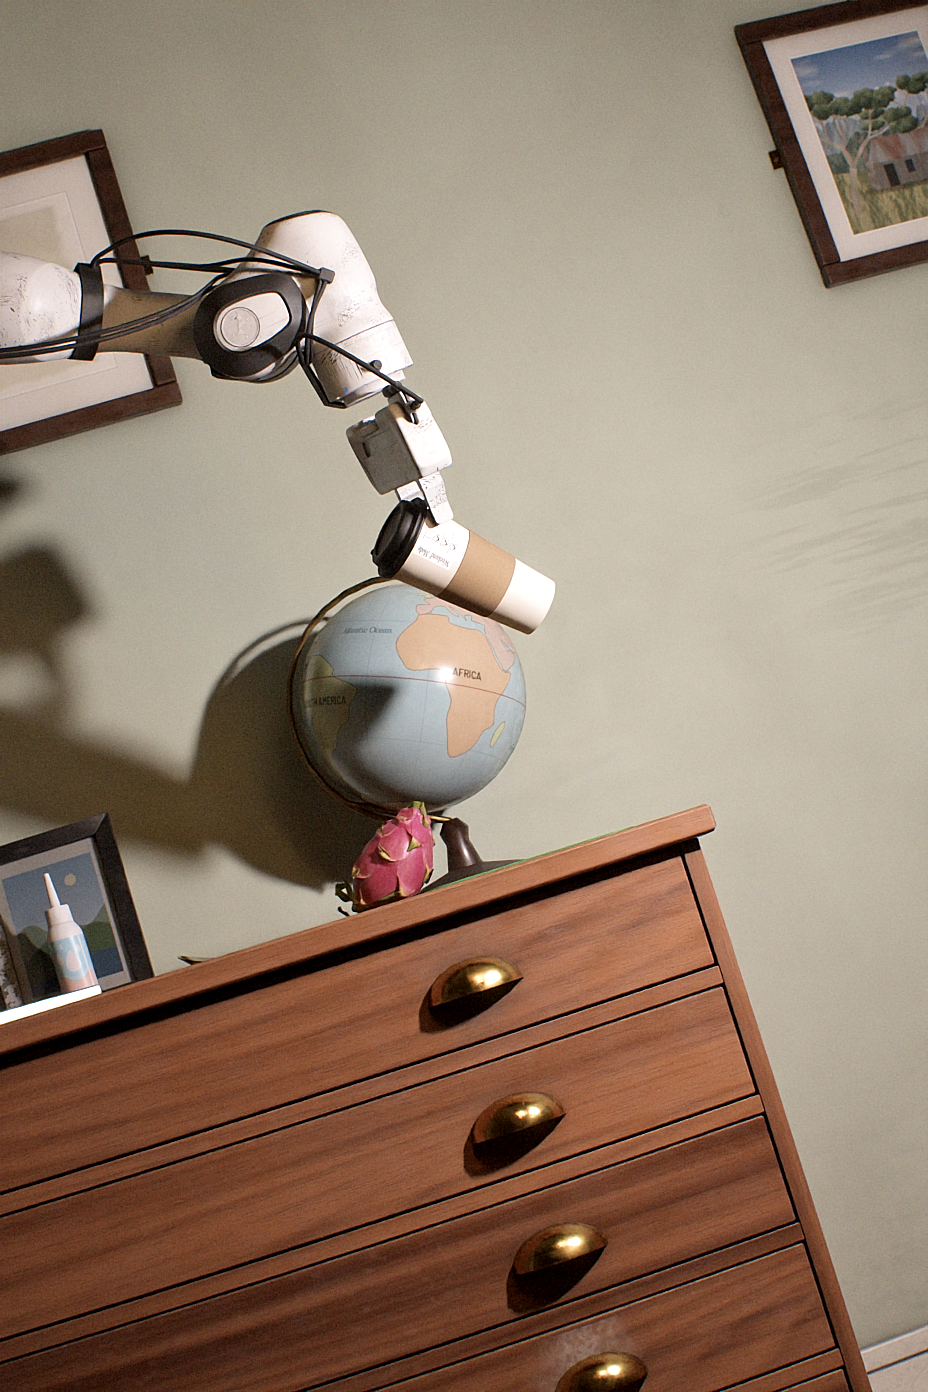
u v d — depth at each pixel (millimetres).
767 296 3071
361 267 2377
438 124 3042
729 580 3010
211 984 2140
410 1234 2154
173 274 2966
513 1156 2176
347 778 2718
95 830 2767
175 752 2884
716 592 3005
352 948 2260
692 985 2221
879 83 3124
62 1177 2117
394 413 2323
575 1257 2170
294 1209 2142
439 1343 2143
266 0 3034
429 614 2692
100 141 2955
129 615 2899
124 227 2943
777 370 3058
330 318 2367
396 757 2671
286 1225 2139
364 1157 2157
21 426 2891
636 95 3086
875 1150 2934
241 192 2993
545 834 2932
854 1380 2189
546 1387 2150
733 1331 2180
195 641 2906
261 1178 2142
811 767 2991
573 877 2260
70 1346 2096
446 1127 2171
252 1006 2162
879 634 3028
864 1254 2914
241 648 2913
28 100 2972
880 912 2977
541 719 2952
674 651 2987
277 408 2961
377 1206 2152
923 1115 2948
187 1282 2134
